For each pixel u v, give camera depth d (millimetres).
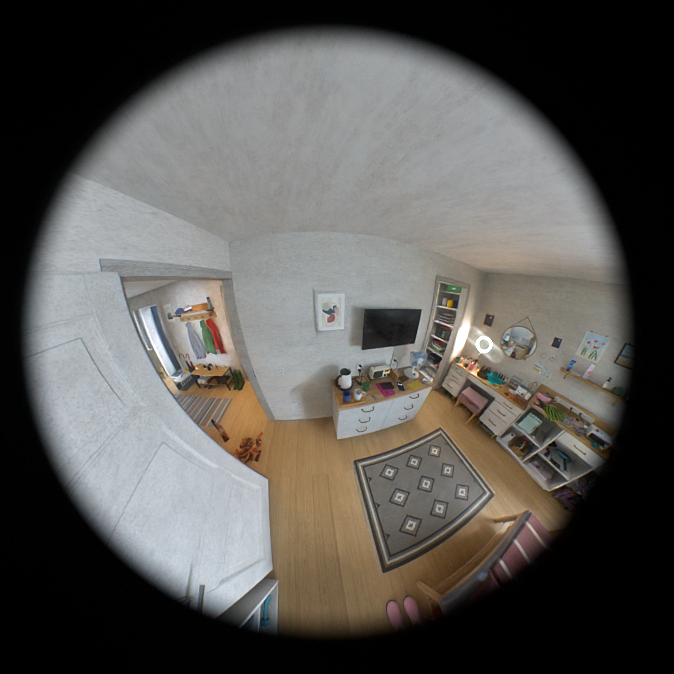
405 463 978
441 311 2056
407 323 1199
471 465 663
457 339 1611
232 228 617
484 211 272
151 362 273
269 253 906
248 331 1125
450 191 266
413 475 826
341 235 926
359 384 1337
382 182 334
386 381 1352
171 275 364
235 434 1321
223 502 288
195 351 1910
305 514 590
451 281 1199
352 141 170
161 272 308
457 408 1484
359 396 1097
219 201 342
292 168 272
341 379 1240
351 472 991
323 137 160
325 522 529
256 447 1212
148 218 177
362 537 388
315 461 1127
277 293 1042
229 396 1990
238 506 354
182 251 403
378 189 382
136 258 185
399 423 1411
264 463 1037
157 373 293
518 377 789
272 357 1262
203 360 2163
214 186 251
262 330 1143
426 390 1200
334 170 294
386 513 546
